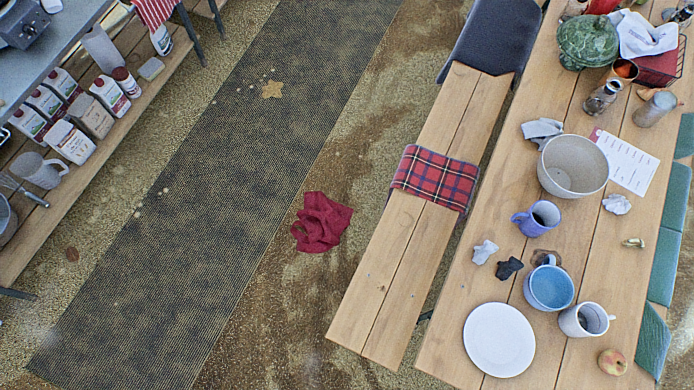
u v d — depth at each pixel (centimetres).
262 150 216.9
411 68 237.9
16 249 174.6
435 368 108.5
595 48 130.9
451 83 177.6
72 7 150.2
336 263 196.1
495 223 123.3
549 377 108.4
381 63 238.7
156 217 202.3
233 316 186.3
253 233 200.5
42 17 140.5
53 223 179.1
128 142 216.4
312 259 196.5
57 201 182.7
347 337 139.3
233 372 177.9
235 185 209.2
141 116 222.2
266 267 194.6
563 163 128.7
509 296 115.8
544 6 227.0
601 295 116.4
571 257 120.2
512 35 186.7
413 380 178.5
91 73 207.3
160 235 198.9
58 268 192.1
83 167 188.9
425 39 245.8
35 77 139.1
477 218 123.8
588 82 142.6
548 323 113.3
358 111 226.7
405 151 166.6
